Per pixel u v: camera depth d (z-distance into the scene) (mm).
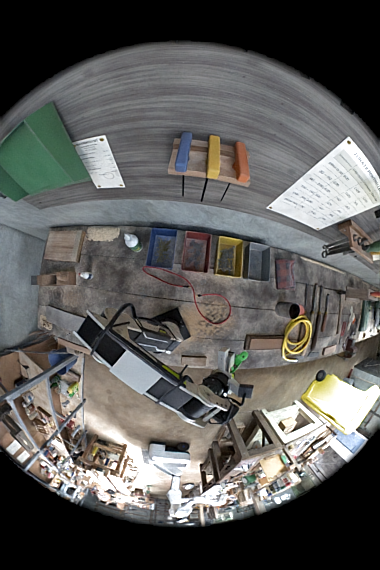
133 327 321
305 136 87
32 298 948
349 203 155
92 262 651
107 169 240
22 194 194
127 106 94
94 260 651
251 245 619
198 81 54
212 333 644
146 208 485
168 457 1097
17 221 484
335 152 75
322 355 640
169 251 652
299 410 1244
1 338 559
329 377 1216
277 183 222
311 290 653
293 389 1486
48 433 663
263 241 624
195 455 1430
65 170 149
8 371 549
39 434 604
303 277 655
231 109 94
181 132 152
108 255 652
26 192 204
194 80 53
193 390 238
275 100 52
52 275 611
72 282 615
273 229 484
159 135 160
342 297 636
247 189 272
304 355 640
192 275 652
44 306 641
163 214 524
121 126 133
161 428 1460
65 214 511
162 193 342
